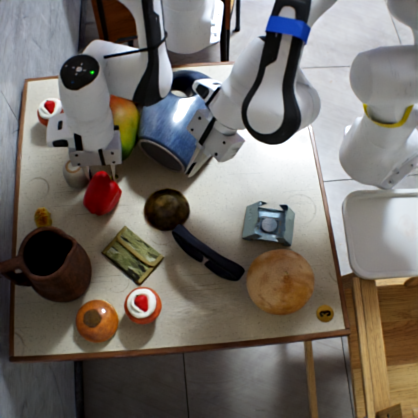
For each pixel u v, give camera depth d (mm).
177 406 1691
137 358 1752
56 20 1756
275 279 995
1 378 998
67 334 1047
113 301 1077
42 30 1554
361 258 1127
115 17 1432
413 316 1261
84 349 1035
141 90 913
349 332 1060
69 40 1977
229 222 1152
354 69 894
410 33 2359
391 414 932
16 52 1277
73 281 974
